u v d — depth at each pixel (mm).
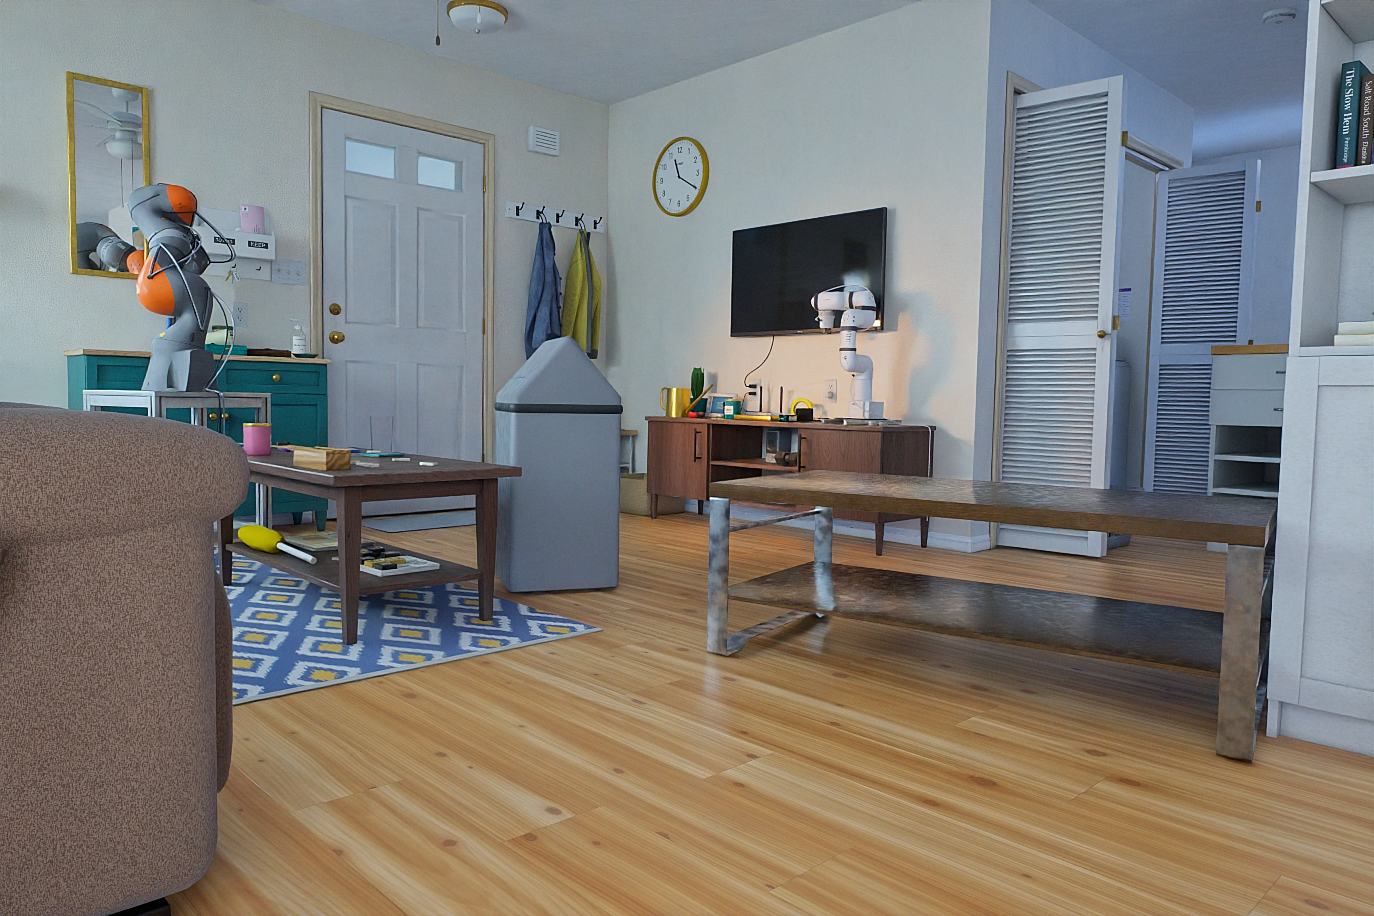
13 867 983
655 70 5142
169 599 1074
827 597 2355
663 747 1763
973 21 4006
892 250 4333
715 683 2163
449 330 5119
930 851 1376
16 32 3725
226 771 1299
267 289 4445
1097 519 1860
